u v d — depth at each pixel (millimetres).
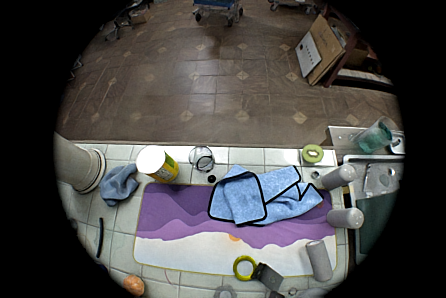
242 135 1457
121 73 1920
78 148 401
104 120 1619
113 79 1889
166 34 2225
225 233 384
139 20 2416
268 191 399
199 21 2326
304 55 1727
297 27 2162
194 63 1891
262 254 361
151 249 373
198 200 420
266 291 326
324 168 439
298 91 1638
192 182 442
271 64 1821
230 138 1451
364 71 1484
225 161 462
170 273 351
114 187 423
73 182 387
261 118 1522
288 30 2123
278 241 370
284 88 1661
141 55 2046
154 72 1872
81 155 399
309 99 1590
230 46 1997
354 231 408
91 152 458
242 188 411
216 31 2168
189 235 386
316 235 369
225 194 405
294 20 2254
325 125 1459
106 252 369
